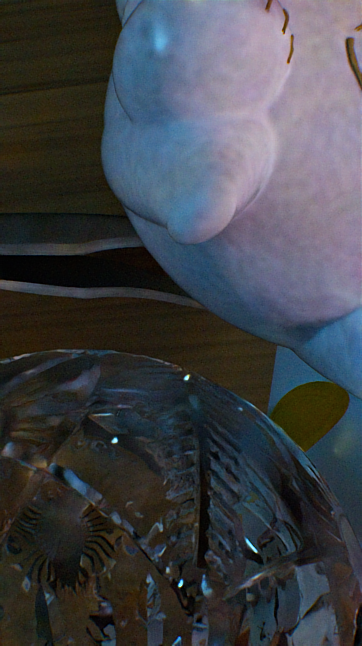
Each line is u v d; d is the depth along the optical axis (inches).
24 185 14.10
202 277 8.51
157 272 14.55
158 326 15.00
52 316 15.11
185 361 15.25
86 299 14.90
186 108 7.73
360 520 10.89
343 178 7.98
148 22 7.69
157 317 14.92
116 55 7.89
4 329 15.31
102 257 14.53
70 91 13.36
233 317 8.74
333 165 7.96
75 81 13.29
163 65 7.65
